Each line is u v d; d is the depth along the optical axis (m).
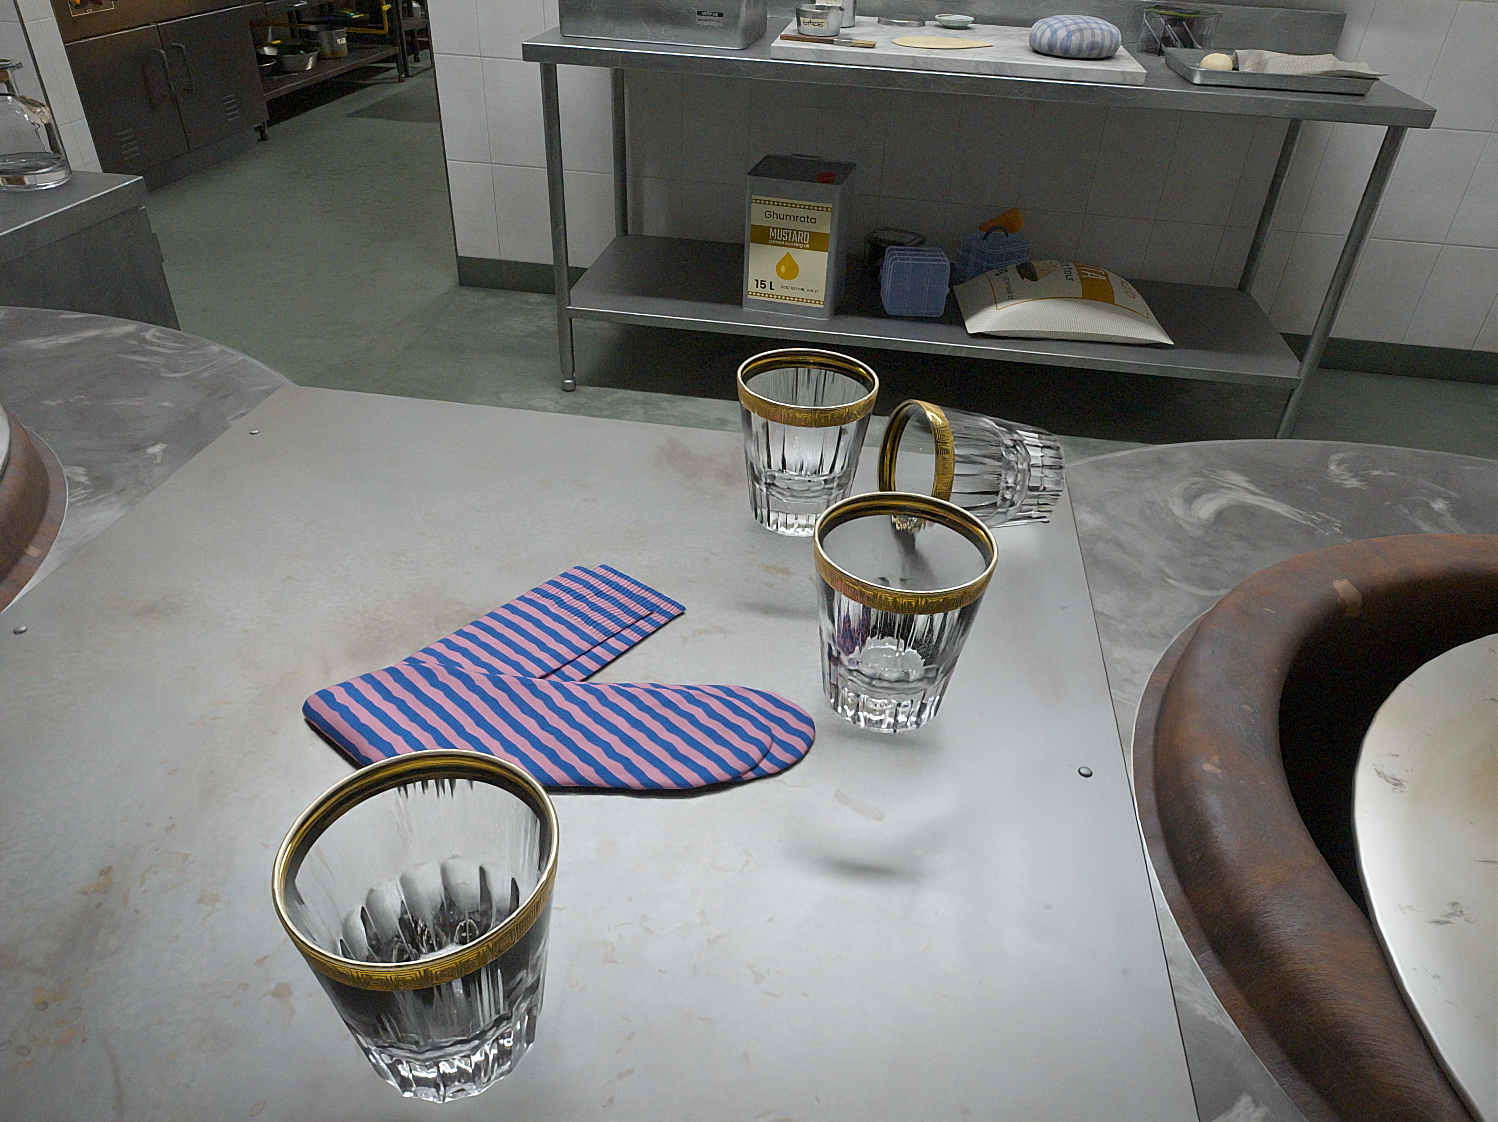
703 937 0.394
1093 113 2.871
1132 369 2.555
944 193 3.047
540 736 0.471
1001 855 0.433
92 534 0.603
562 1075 0.348
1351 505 0.695
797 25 2.381
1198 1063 0.365
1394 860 0.391
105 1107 0.333
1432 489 0.719
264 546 0.593
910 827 0.443
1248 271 2.970
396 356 2.949
